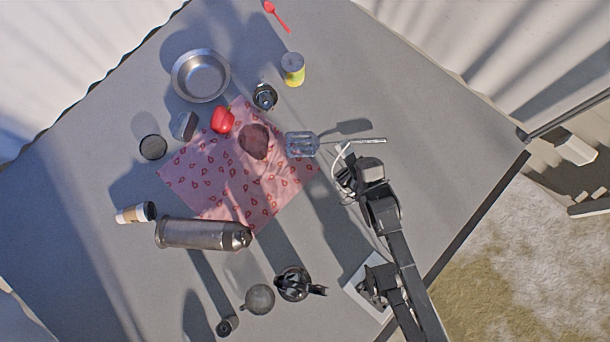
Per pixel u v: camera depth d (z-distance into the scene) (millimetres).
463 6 1067
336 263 1167
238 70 1324
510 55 1085
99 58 1254
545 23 936
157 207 1209
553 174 1924
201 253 1175
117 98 1299
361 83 1312
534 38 993
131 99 1298
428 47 1305
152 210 1175
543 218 2061
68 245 1181
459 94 1302
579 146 1591
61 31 1078
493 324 1932
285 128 1272
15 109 1126
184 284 1153
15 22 969
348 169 922
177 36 1356
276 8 1383
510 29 1020
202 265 1166
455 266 2001
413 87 1308
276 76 1318
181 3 1378
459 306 1953
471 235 2039
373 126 1274
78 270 1163
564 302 1958
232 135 1266
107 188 1224
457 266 2001
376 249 1178
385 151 1253
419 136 1266
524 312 1946
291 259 1170
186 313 1133
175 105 1292
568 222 2056
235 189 1222
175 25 1366
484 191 1221
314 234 1189
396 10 1270
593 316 1941
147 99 1298
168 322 1127
